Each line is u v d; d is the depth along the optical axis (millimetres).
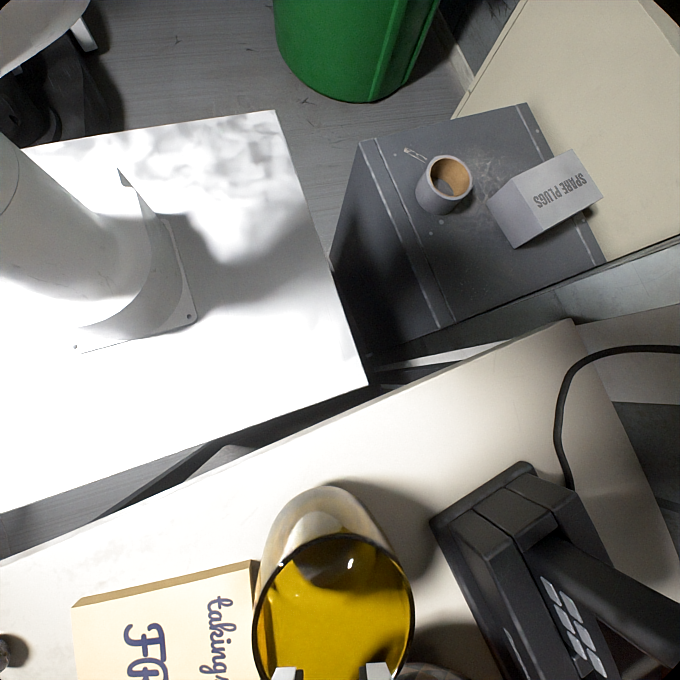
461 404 244
